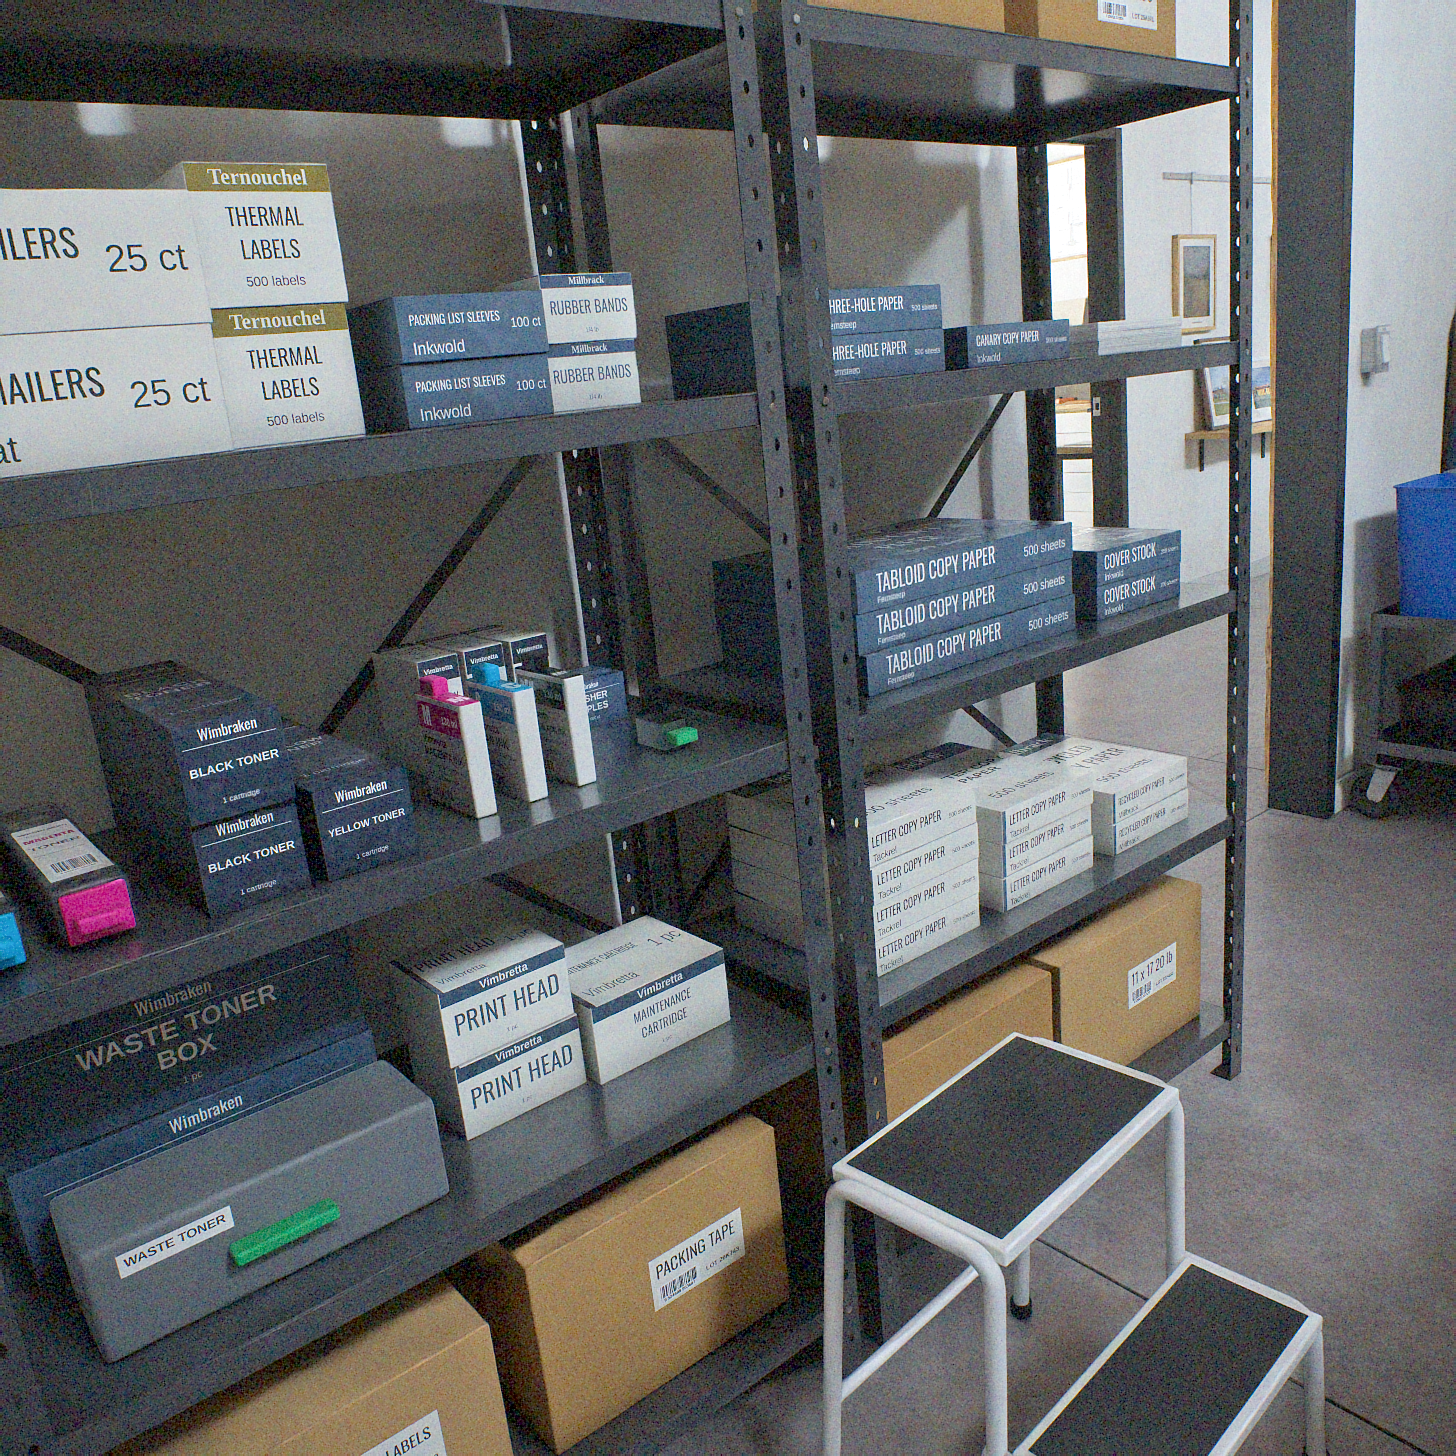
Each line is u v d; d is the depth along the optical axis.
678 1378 1.491
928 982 1.610
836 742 1.438
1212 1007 2.194
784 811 1.684
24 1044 1.140
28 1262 1.196
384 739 1.580
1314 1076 2.163
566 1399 1.389
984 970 1.681
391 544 1.547
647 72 1.340
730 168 1.784
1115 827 1.926
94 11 1.042
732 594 1.692
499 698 1.259
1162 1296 1.395
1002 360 1.607
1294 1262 1.734
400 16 1.151
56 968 0.976
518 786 1.274
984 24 1.482
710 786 1.328
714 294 1.799
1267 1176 1.919
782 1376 1.632
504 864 1.182
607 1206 1.414
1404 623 3.033
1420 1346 1.564
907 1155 1.319
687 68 1.363
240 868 1.053
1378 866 2.965
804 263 1.298
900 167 1.991
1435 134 3.142
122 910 0.997
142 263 0.933
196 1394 1.064
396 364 1.157
